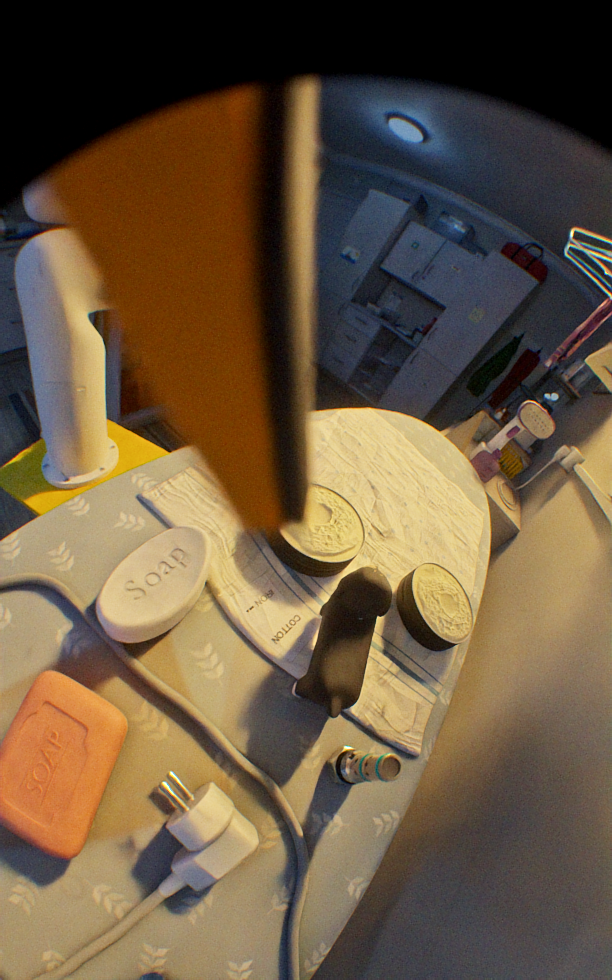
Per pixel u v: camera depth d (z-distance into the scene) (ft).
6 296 1.771
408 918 0.648
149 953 0.233
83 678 0.433
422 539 1.206
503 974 0.308
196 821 0.345
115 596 0.455
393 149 2.641
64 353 0.523
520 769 0.859
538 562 1.835
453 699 1.588
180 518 0.696
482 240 4.836
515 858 0.595
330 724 0.657
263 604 0.710
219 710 0.553
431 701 0.823
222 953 0.293
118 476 0.658
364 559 0.967
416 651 0.887
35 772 0.261
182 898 0.329
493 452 2.396
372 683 0.759
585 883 0.378
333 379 9.402
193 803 0.377
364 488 1.173
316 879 0.458
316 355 8.881
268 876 0.424
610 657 0.836
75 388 0.657
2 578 0.380
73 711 0.343
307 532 0.764
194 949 0.276
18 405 2.956
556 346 6.084
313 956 0.352
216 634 0.625
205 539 0.602
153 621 0.482
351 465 1.217
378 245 5.389
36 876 0.207
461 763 1.139
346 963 0.588
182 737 0.490
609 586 1.060
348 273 6.389
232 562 0.718
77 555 0.519
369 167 3.929
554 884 0.439
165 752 0.459
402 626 0.908
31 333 0.400
